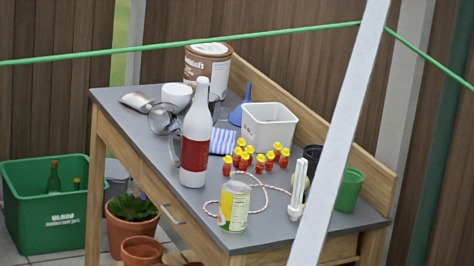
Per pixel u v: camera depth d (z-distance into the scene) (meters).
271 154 2.582
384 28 0.886
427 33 2.346
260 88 2.974
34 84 3.921
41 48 3.879
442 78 2.318
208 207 2.351
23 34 3.814
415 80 2.386
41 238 3.641
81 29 3.943
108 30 4.020
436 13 2.322
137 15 4.027
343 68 2.719
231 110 2.987
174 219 2.485
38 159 3.845
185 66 2.988
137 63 4.107
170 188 2.452
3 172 3.685
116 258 3.716
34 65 3.887
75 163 3.942
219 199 2.400
